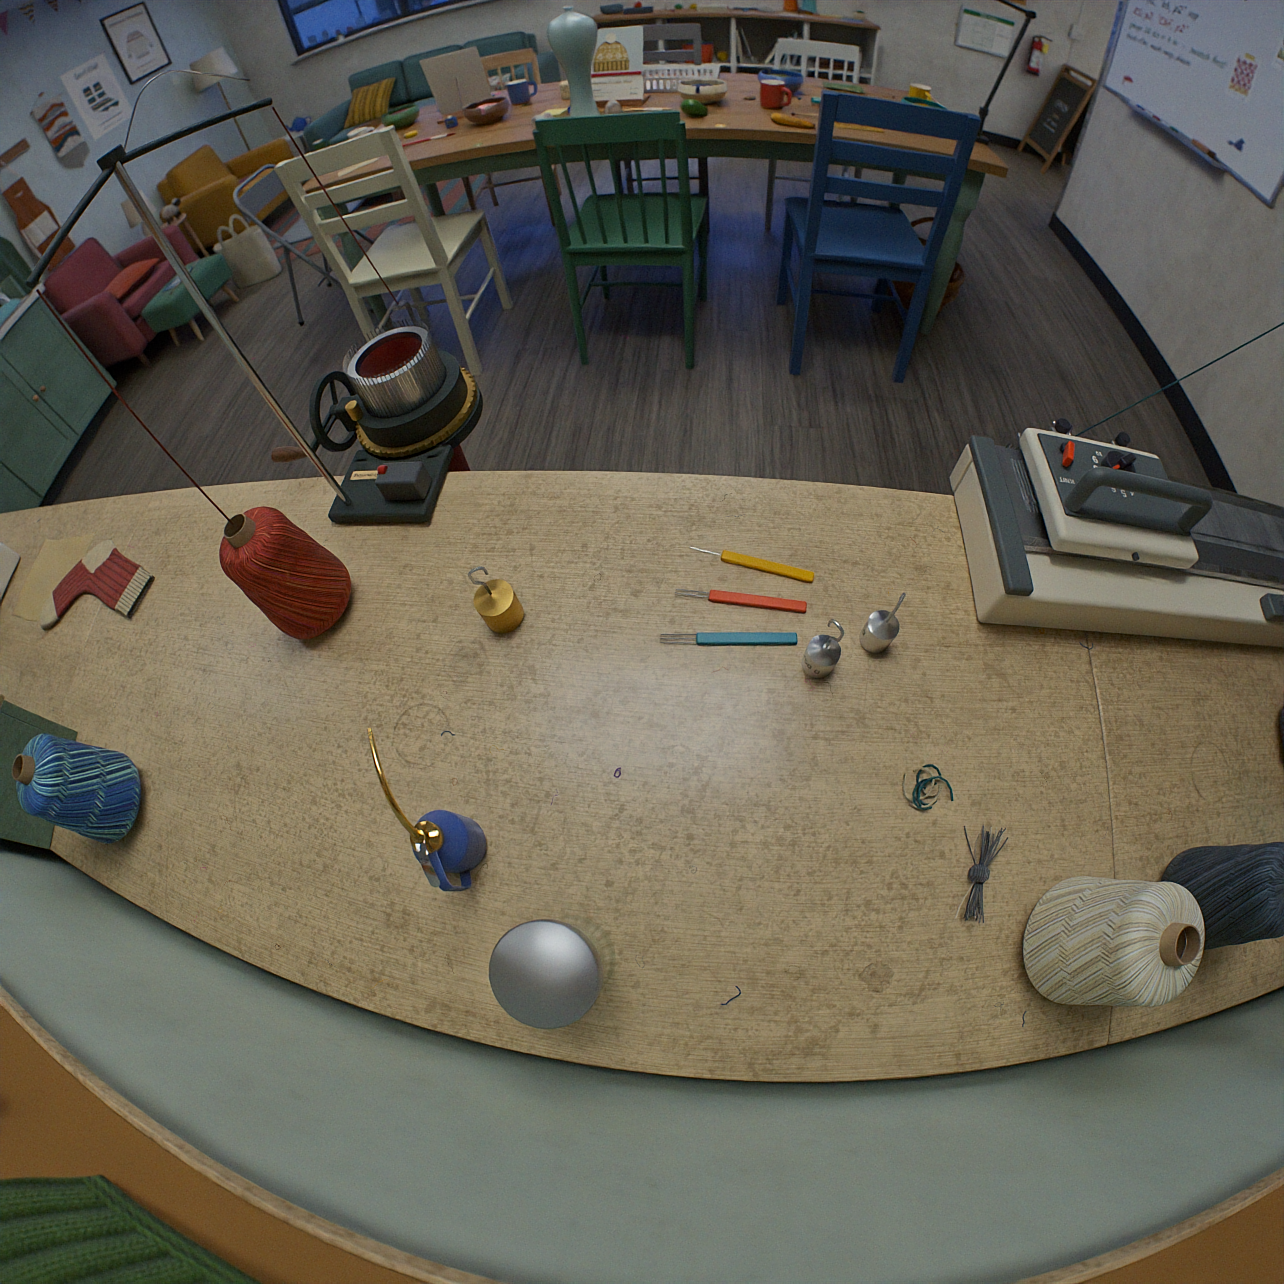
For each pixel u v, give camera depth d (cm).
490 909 46.0
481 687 55.4
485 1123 28.5
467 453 172.7
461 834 44.1
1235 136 83.5
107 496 194.0
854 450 161.0
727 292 201.7
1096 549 45.8
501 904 46.1
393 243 164.7
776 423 167.6
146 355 253.0
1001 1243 13.3
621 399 177.2
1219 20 57.9
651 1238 17.6
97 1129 11.3
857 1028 38.8
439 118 158.8
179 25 185.9
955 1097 33.7
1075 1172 17.5
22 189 142.8
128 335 214.9
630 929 44.5
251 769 53.1
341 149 107.5
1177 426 160.9
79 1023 19.9
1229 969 33.0
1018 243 222.0
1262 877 26.0
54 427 190.6
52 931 30.4
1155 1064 28.6
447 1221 16.6
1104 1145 19.2
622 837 48.2
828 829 46.8
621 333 193.5
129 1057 19.7
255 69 271.2
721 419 169.8
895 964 40.9
